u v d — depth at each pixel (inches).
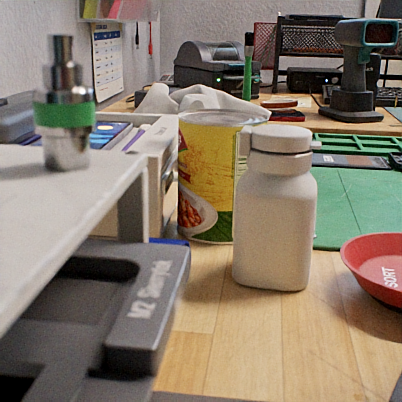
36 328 6.81
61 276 8.37
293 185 14.37
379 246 16.42
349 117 36.63
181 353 12.33
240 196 14.68
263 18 62.74
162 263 8.10
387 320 13.87
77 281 8.22
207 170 17.51
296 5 61.87
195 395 10.33
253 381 11.44
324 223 19.88
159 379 11.43
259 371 11.76
